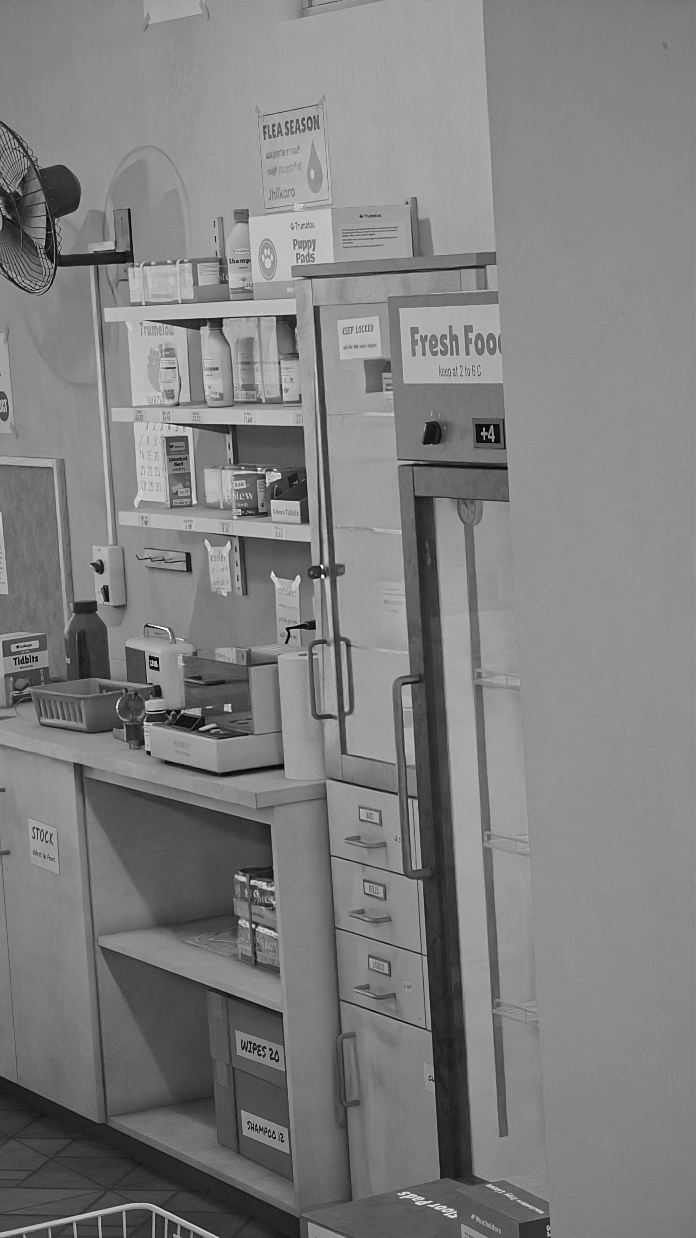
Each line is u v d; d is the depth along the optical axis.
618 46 0.519
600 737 0.546
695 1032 0.530
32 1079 6.918
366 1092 5.816
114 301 7.242
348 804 5.758
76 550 7.579
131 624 7.350
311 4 6.420
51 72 7.409
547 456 0.551
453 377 4.876
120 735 6.540
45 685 6.863
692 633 0.519
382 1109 5.769
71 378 7.497
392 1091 5.728
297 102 6.382
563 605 0.552
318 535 5.746
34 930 6.817
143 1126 6.534
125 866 6.603
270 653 6.178
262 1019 6.109
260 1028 6.121
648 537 0.527
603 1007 0.555
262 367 6.470
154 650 6.889
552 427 0.549
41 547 7.727
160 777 6.120
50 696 6.762
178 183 6.890
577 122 0.532
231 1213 6.218
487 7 0.553
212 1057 6.351
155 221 7.010
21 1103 7.164
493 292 4.750
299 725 5.867
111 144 7.166
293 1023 5.850
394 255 5.952
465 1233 3.038
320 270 5.629
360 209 5.912
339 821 5.795
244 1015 6.180
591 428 0.538
